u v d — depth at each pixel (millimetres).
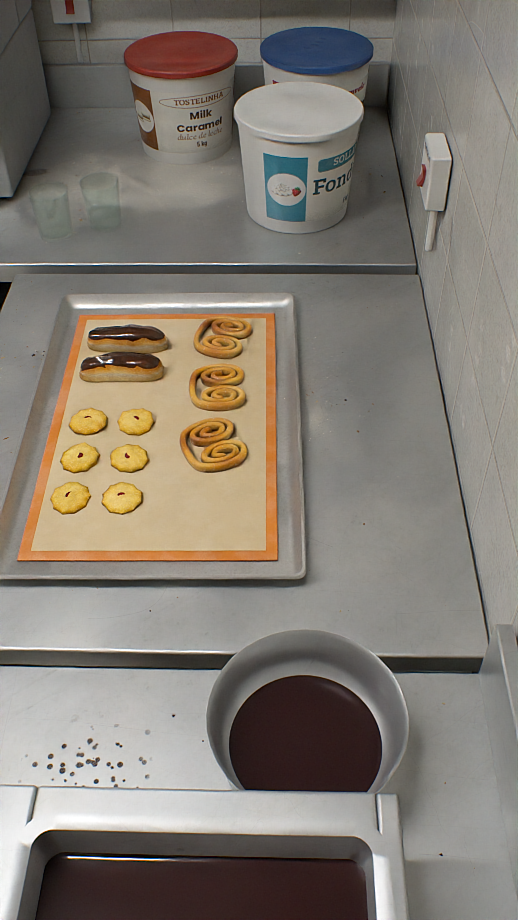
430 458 1193
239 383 1299
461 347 1169
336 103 1546
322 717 896
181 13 1887
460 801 855
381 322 1415
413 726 913
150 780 876
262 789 842
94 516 1121
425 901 790
